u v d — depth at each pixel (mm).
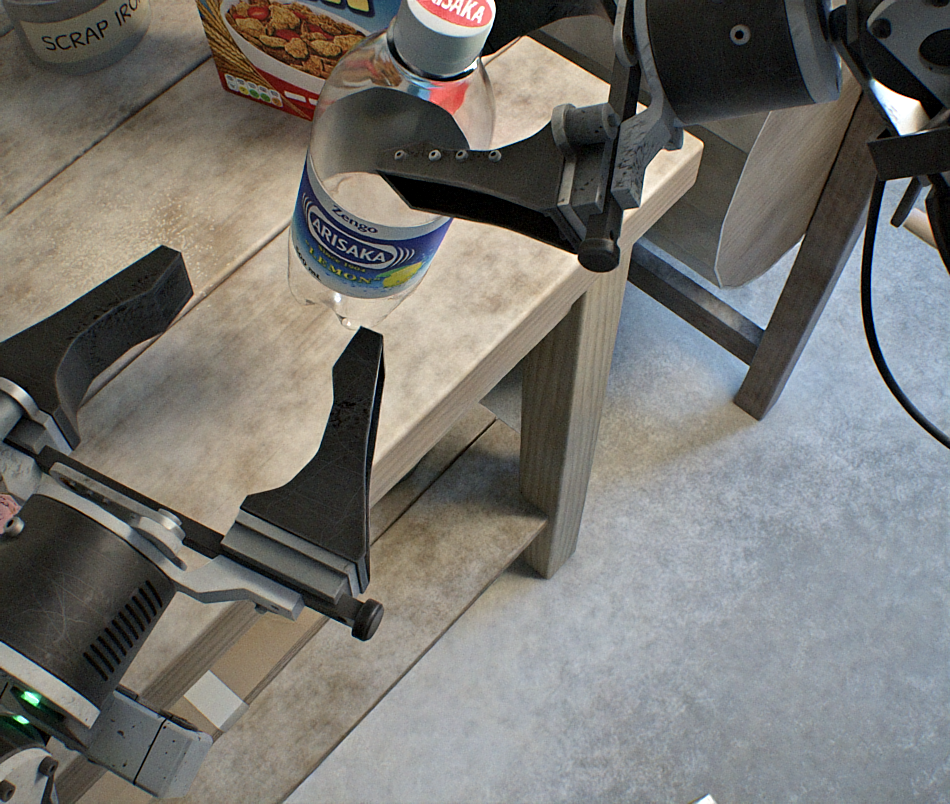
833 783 1286
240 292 617
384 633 1149
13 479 322
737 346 1432
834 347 1575
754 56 304
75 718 289
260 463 567
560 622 1394
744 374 1555
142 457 569
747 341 1405
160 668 516
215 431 576
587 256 309
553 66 695
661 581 1416
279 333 603
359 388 336
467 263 622
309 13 575
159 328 372
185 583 306
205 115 683
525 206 322
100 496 302
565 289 629
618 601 1405
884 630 1375
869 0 283
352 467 321
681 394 1542
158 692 527
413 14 328
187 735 331
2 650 270
